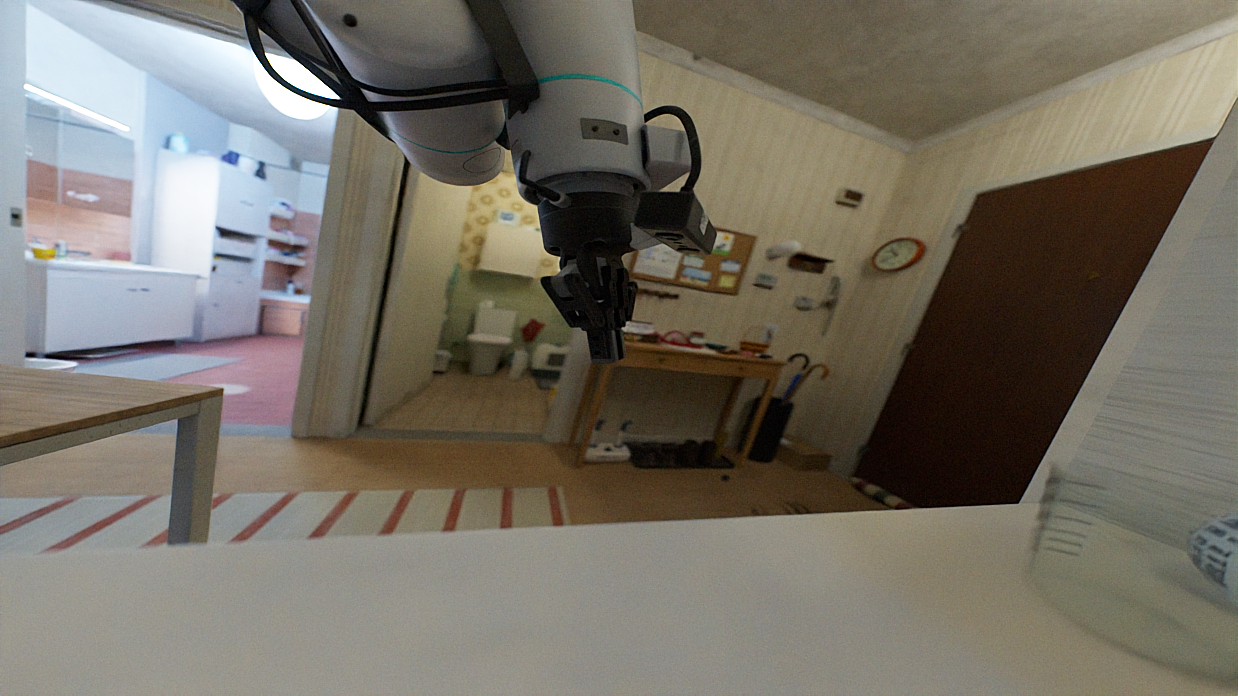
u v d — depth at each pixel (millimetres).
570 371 1680
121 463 1101
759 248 1806
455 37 184
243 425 1462
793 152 1728
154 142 2395
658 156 228
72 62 1941
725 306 1834
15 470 1001
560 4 193
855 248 1968
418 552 107
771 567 123
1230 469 187
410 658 77
